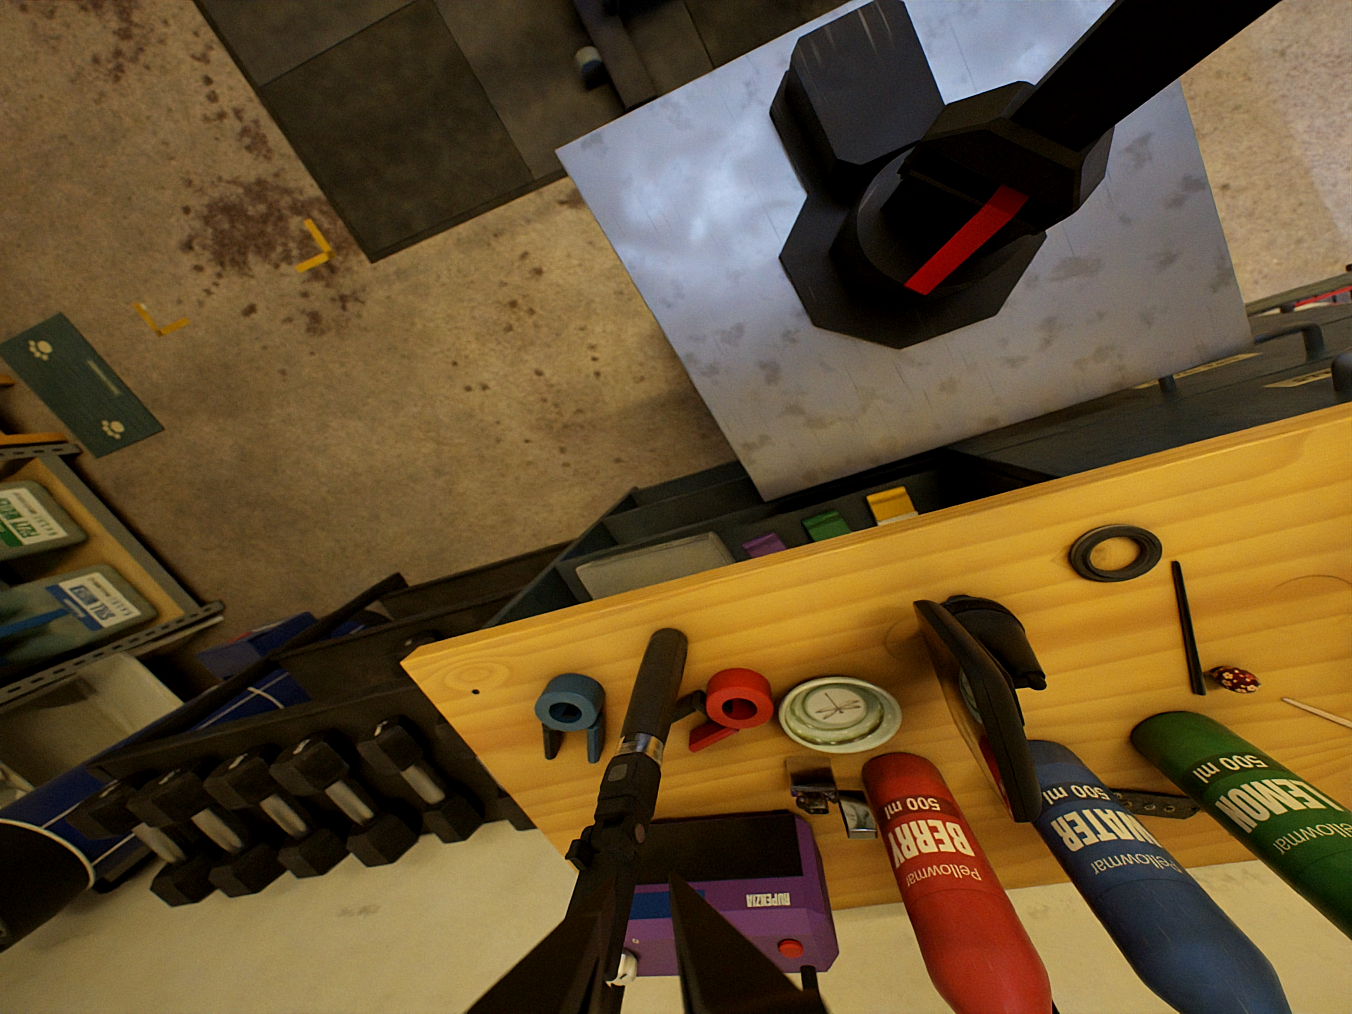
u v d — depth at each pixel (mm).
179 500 1441
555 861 649
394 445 1321
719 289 434
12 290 1275
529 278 1150
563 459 1290
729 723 380
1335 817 276
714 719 380
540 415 1257
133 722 1414
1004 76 367
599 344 1185
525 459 1300
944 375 440
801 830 412
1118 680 368
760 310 436
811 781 392
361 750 608
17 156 1164
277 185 1133
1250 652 351
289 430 1335
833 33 327
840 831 444
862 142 345
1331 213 973
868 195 331
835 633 377
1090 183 249
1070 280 407
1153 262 398
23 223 1215
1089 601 349
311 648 1004
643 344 1176
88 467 1432
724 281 431
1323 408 344
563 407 1244
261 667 1011
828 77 334
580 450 1278
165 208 1172
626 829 212
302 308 1222
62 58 1087
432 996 528
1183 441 367
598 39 939
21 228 1220
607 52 945
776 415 465
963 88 372
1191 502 320
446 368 1239
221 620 1578
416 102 1048
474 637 427
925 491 613
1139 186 382
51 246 1228
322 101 1063
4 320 1304
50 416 1388
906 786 371
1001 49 362
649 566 627
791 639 382
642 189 413
